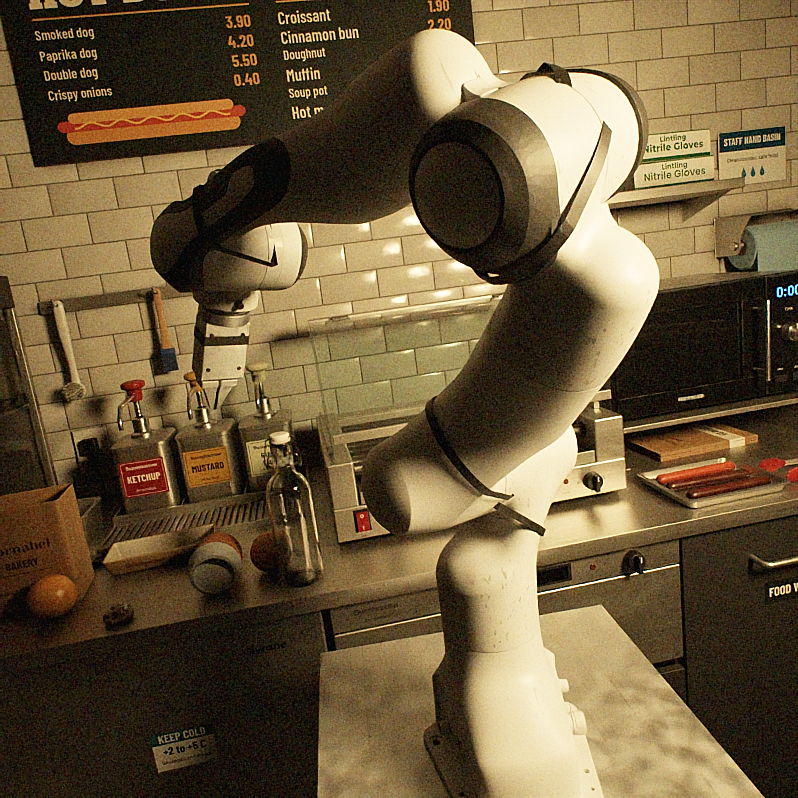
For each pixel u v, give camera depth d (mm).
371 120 465
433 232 409
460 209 376
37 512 1020
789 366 1353
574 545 1033
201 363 843
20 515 1015
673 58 1632
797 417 1424
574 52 1587
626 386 1301
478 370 519
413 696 791
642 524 1068
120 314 1524
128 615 967
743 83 1671
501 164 356
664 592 1094
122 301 1514
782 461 1214
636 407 1313
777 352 1343
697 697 1145
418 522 578
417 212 413
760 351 1336
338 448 1191
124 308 1523
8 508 1099
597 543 1040
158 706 983
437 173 378
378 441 1298
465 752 631
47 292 1490
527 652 646
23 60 1384
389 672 845
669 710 711
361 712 774
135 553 1217
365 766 688
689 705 1145
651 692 743
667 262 1724
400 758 693
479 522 678
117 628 953
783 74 1686
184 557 1159
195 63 1439
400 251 1606
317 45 1473
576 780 593
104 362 1538
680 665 1138
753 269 1770
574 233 413
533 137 361
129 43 1411
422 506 569
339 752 713
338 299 1601
